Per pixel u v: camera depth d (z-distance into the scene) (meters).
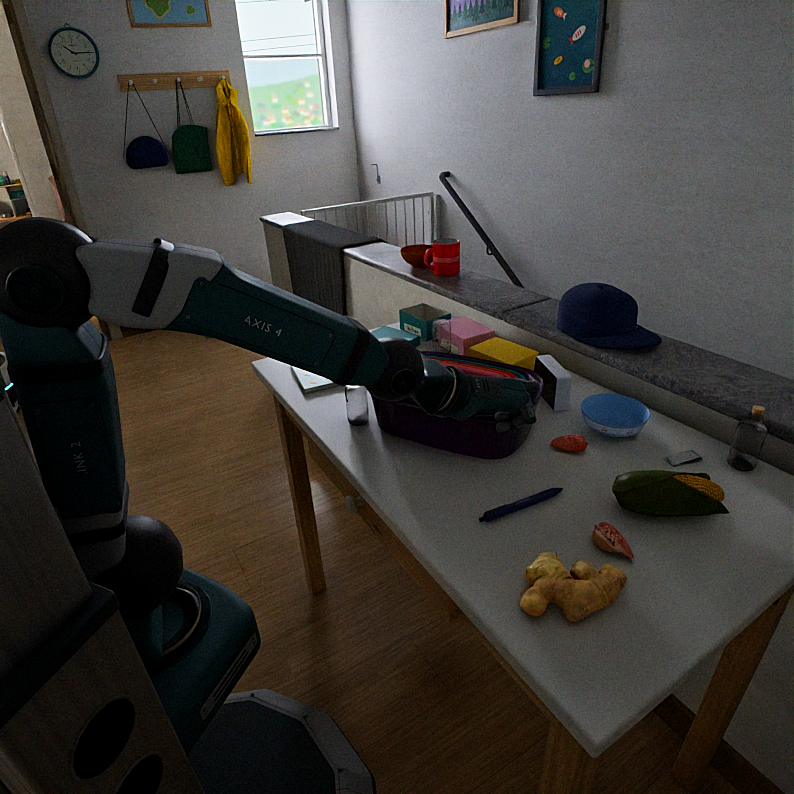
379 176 3.656
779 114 1.539
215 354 3.156
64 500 0.496
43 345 0.436
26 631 0.363
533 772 1.077
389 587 1.539
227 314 0.487
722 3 1.579
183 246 0.486
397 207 3.574
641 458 0.813
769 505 0.701
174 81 3.086
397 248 1.880
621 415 0.907
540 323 1.173
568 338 1.094
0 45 3.547
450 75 2.749
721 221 1.783
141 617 0.584
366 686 1.272
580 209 2.285
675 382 0.903
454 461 0.837
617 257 2.191
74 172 3.023
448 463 0.834
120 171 3.140
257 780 0.869
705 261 1.872
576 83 2.110
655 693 0.488
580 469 0.799
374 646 1.369
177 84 3.100
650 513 0.681
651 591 0.592
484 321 1.338
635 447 0.840
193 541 1.755
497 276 2.888
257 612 1.486
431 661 1.321
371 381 0.579
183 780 0.528
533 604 0.562
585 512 0.715
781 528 0.662
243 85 3.299
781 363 1.740
